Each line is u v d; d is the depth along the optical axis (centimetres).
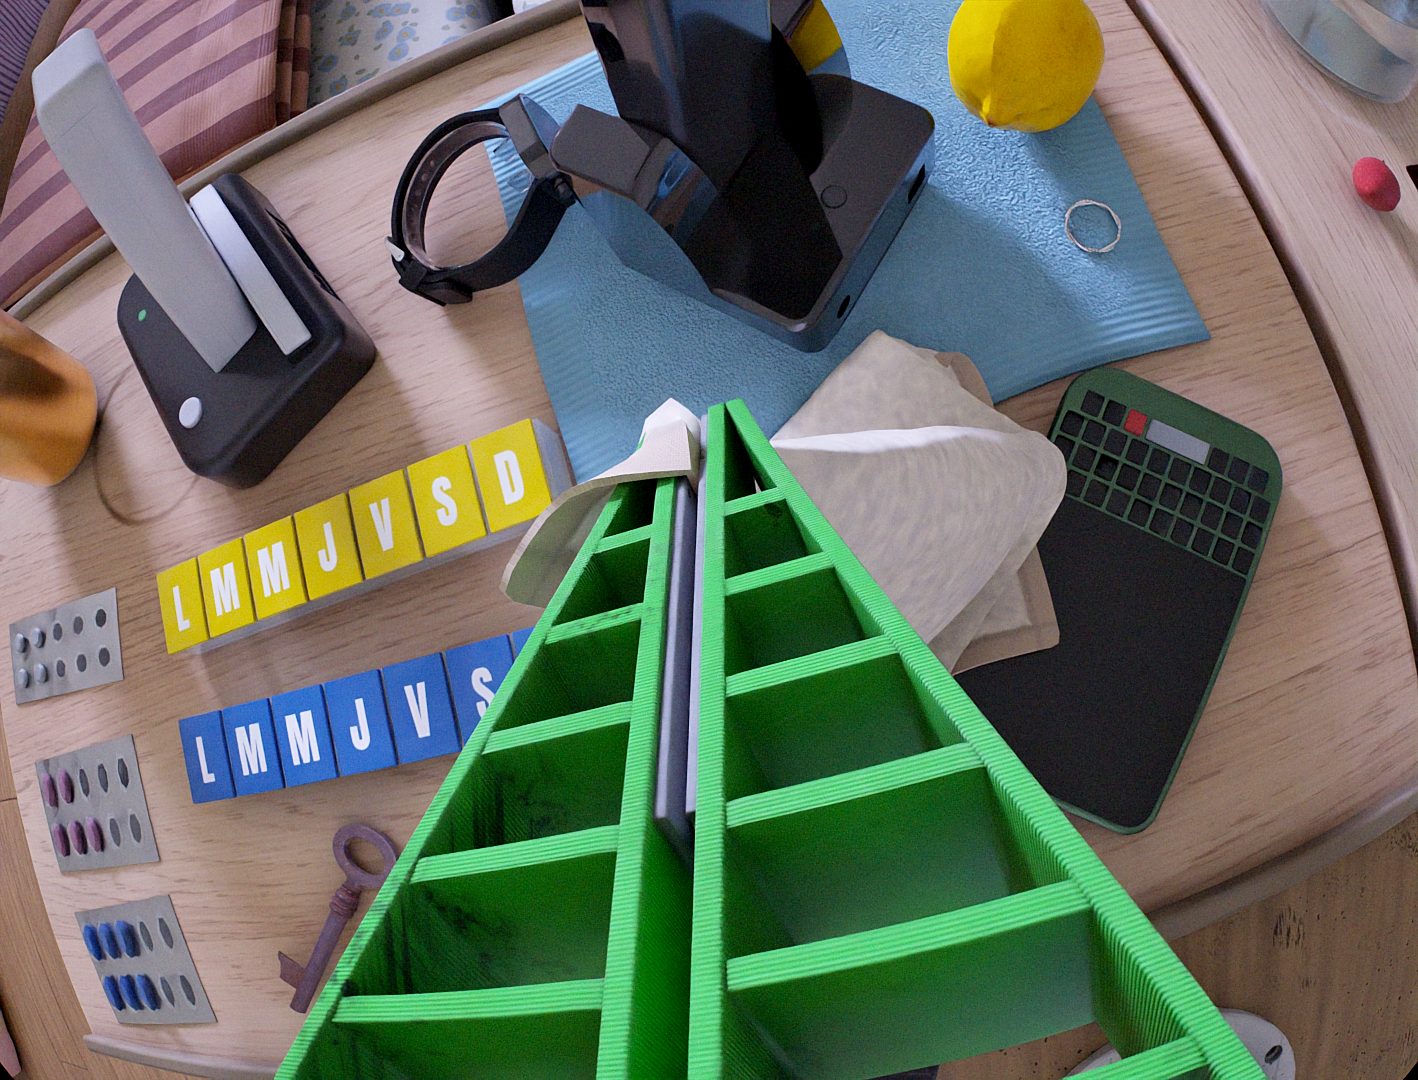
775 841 6.2
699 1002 5.0
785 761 7.6
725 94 25.7
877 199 29.4
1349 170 29.2
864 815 6.0
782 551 9.5
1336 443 27.8
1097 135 31.4
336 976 5.9
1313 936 28.1
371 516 32.1
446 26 67.2
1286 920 28.6
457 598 33.2
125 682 35.9
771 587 8.2
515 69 37.6
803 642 8.5
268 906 32.5
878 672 7.0
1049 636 26.6
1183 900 25.9
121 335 39.8
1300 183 29.6
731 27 23.2
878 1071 5.9
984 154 32.2
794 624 8.4
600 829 6.4
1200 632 26.6
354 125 38.9
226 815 33.6
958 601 22.7
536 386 34.2
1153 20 32.5
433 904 6.7
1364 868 28.1
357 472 35.1
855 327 31.9
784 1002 5.2
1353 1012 26.4
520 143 31.6
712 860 5.9
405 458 34.8
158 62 64.8
